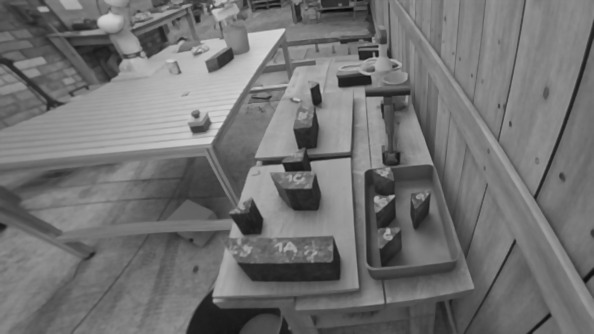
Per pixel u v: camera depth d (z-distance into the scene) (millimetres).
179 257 1252
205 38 4834
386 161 783
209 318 861
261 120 2383
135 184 1671
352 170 818
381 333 1028
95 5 2480
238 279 486
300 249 476
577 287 276
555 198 348
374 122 1024
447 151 882
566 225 324
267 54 1717
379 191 728
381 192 725
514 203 432
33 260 1219
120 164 1842
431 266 519
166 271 1181
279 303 495
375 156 870
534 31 363
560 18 304
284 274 475
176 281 1144
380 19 3376
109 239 1309
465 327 782
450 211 900
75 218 1423
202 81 1405
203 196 1629
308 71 1416
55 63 2148
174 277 1160
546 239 341
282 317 832
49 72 2107
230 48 1632
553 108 341
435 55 872
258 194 683
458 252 533
